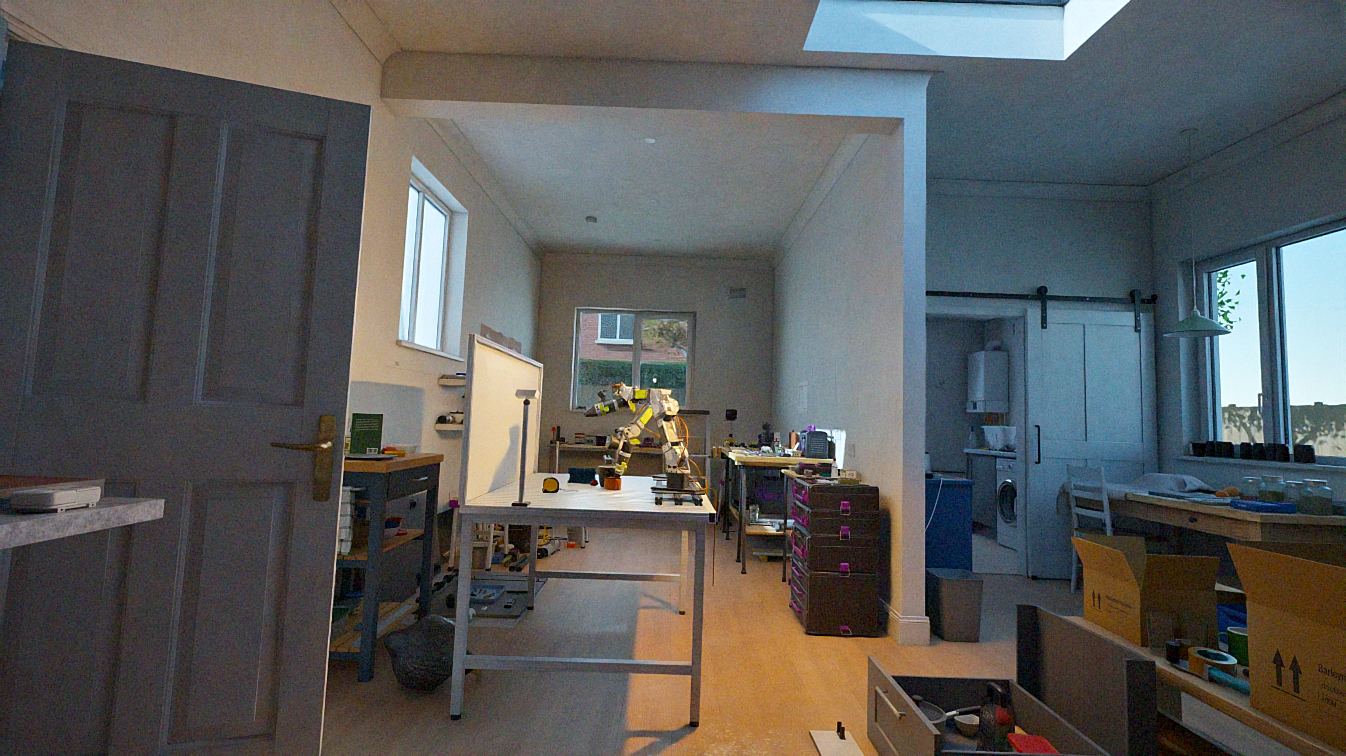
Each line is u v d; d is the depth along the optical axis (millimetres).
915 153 3557
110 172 1647
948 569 3637
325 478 1761
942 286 5171
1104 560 2200
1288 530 3233
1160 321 5090
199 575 1656
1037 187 5201
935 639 3428
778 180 5316
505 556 4975
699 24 3257
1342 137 3743
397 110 3707
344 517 2635
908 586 3355
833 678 2852
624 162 5057
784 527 4581
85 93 1637
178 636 1637
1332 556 1675
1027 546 4970
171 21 2097
